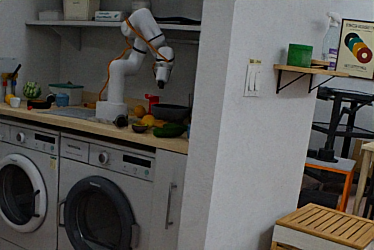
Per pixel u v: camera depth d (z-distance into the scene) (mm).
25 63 3006
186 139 2142
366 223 2264
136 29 2225
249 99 1824
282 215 2437
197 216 1878
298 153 2367
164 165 2097
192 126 1789
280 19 1833
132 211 2350
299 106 2213
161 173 2118
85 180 2420
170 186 2052
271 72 1900
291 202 2484
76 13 2774
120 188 2351
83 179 2439
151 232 2236
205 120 1749
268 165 2129
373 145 3688
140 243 2356
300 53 1831
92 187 2400
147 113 2668
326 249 2044
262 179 2122
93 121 2424
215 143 1748
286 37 1916
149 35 2145
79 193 2474
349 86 5541
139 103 2872
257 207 2168
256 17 1690
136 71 2410
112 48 2911
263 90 1890
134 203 2317
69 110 2708
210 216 1856
